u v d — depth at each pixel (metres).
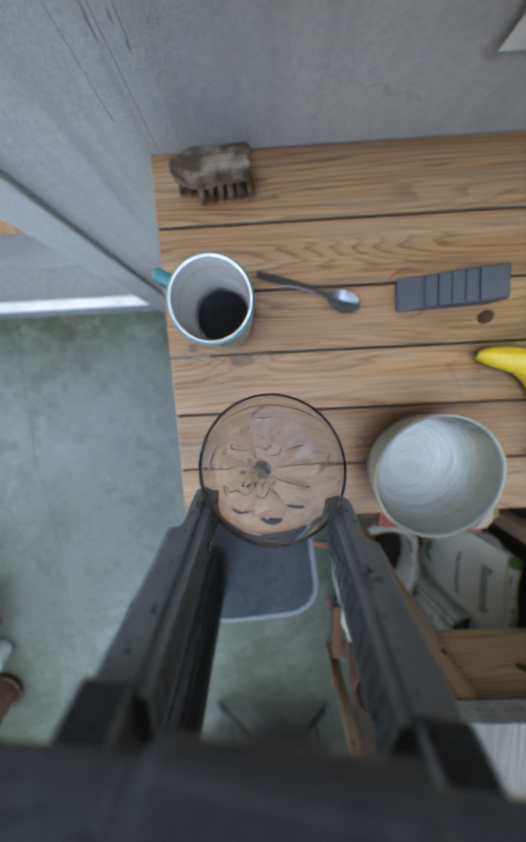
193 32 0.195
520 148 0.295
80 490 1.158
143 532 1.183
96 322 1.050
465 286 0.296
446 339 0.328
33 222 0.401
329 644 1.248
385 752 0.056
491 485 0.292
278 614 0.951
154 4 0.180
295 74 0.227
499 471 0.284
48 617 1.256
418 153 0.298
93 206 0.388
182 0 0.178
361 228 0.310
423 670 0.059
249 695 1.307
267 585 0.933
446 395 0.338
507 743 0.344
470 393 0.337
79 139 0.278
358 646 0.073
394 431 0.281
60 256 1.012
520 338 0.328
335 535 0.102
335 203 0.306
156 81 0.227
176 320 0.235
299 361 0.334
